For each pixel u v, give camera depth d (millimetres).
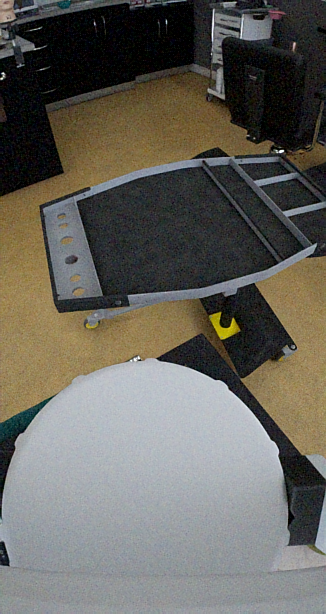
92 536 67
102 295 721
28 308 1641
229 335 1377
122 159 2485
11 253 1899
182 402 86
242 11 2229
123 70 3202
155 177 1014
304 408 1266
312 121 1606
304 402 1281
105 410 84
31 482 72
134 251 816
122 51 3055
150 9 2972
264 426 423
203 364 482
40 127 2088
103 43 2911
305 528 73
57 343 1507
